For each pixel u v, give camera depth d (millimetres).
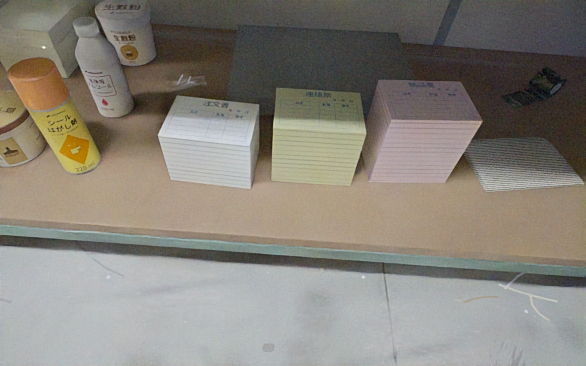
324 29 958
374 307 705
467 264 637
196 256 752
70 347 631
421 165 661
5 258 727
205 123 609
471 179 711
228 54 939
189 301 693
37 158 686
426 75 927
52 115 563
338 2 987
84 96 805
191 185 665
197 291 706
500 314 710
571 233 643
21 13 798
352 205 656
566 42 1041
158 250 756
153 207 630
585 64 1001
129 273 721
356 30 1045
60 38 801
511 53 1017
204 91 838
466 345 669
